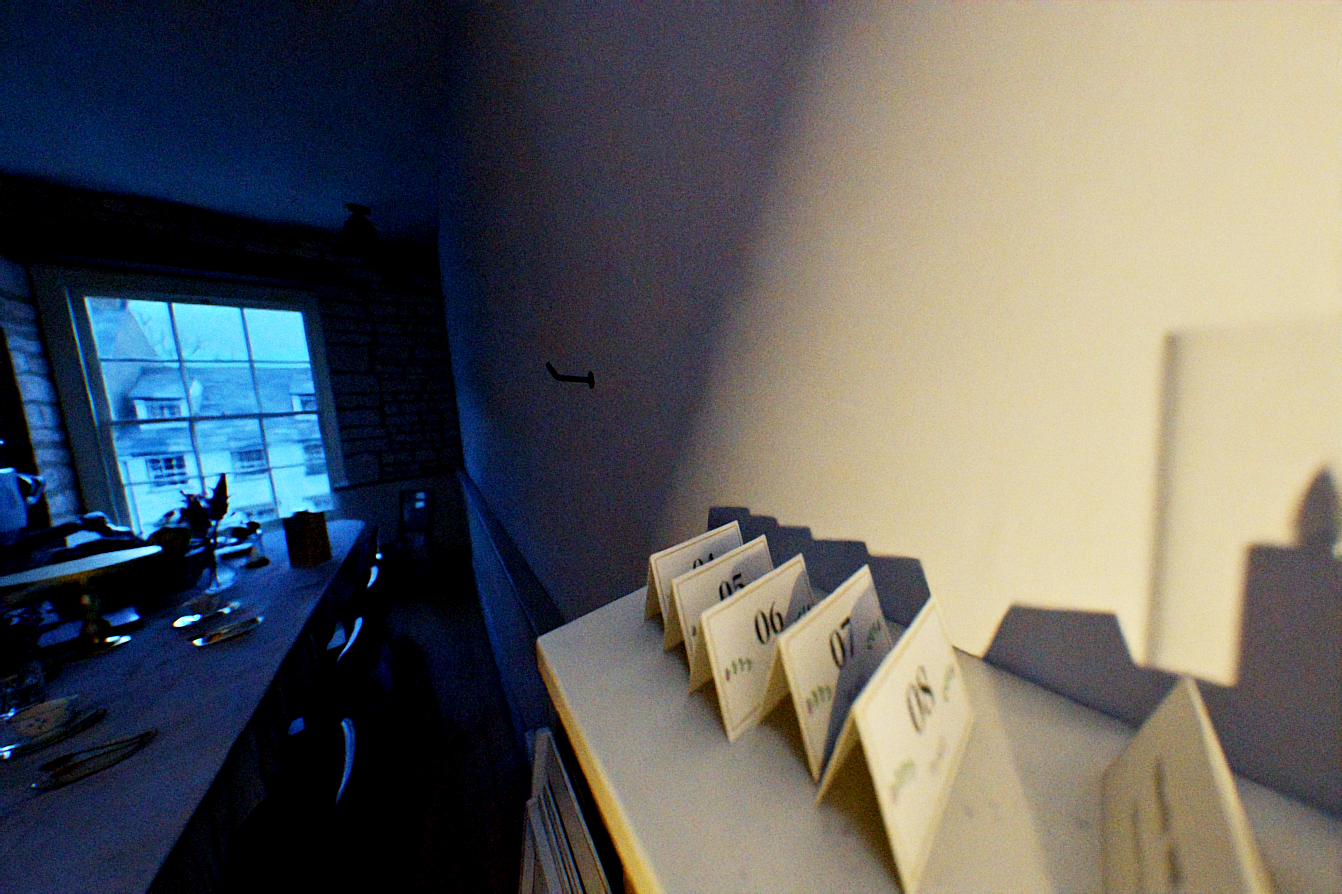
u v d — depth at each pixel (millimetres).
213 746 932
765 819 137
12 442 2356
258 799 1000
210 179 2468
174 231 2742
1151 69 142
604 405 620
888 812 117
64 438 2620
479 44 1085
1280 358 127
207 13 1486
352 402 3426
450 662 2459
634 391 525
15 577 1287
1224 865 80
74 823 772
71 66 1660
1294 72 120
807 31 254
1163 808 105
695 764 160
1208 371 139
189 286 2958
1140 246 149
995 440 194
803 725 152
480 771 1698
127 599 1762
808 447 292
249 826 1057
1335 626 125
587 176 573
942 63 195
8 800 831
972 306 196
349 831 763
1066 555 177
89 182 2418
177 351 2969
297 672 1385
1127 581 162
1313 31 117
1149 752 123
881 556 253
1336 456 121
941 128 198
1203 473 143
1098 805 135
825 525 287
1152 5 140
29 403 2421
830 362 268
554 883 645
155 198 2627
